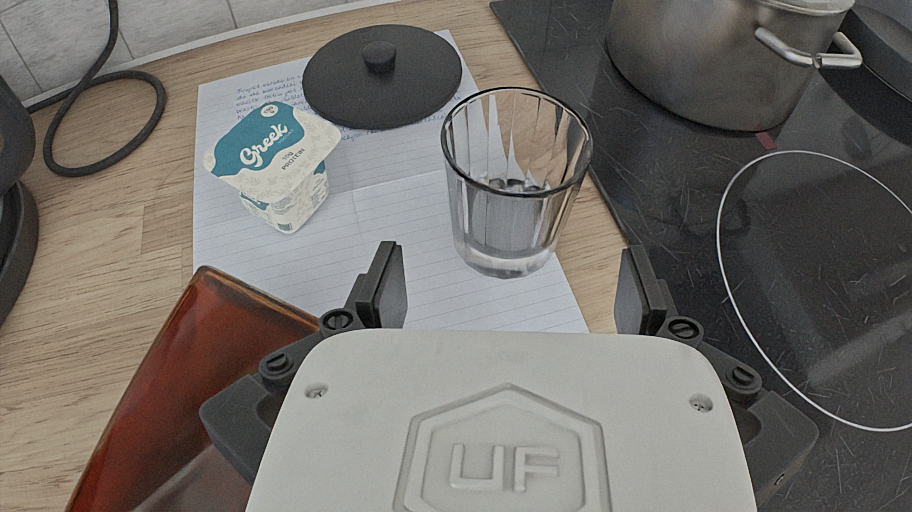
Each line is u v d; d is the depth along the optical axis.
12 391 0.256
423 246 0.306
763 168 0.330
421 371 0.114
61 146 0.364
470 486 0.088
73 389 0.259
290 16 0.430
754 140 0.344
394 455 0.095
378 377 0.113
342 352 0.121
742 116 0.331
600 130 0.347
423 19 0.428
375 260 0.178
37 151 0.363
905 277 0.282
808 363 0.256
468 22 0.425
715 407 0.101
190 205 0.327
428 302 0.287
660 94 0.349
